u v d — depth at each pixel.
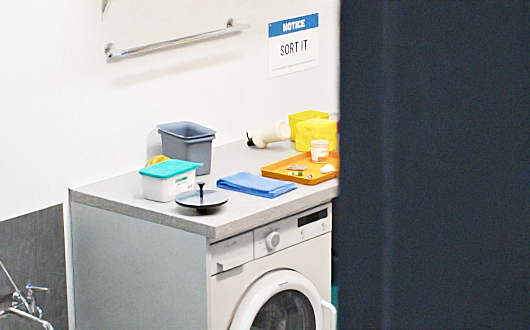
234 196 4.853
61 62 4.850
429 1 1.506
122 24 5.019
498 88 1.475
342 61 1.576
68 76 4.882
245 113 5.546
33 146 4.822
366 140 1.578
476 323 1.550
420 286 1.587
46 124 4.847
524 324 1.513
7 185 4.770
